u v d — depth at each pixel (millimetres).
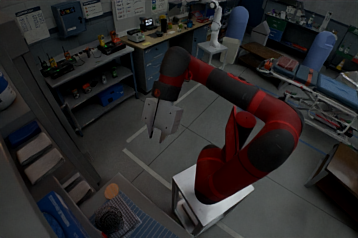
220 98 2930
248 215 1665
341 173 1544
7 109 417
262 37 3790
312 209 1708
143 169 1952
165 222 781
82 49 2070
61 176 640
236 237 1518
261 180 1943
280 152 400
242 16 3651
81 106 2356
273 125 433
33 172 616
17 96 456
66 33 1696
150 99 612
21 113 410
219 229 1565
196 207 969
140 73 2561
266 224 1605
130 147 2142
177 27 2815
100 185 1777
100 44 2061
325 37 3170
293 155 2210
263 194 1826
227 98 609
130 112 2560
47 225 190
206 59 3877
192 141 2272
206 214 945
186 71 568
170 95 566
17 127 408
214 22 2492
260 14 4810
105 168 1919
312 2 3700
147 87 2704
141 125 2401
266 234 1538
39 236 169
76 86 2098
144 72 2485
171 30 2693
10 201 190
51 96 925
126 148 2127
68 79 1644
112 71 2198
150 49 2334
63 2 1598
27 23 1428
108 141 2177
